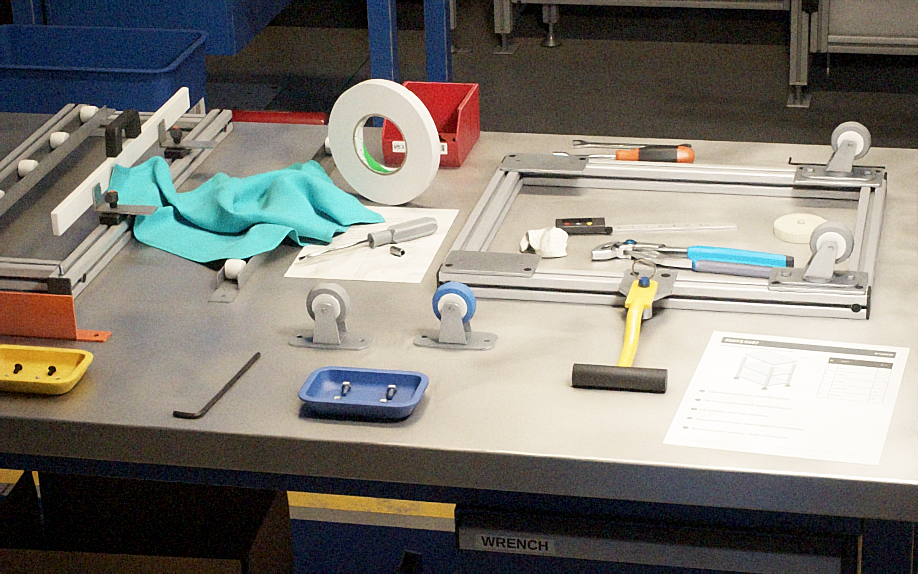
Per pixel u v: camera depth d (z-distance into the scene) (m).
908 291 2.582
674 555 2.273
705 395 2.354
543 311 2.569
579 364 2.380
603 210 2.851
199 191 2.961
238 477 2.391
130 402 2.392
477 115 3.103
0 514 2.823
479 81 6.055
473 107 3.076
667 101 5.842
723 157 3.012
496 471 2.265
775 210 2.828
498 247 2.751
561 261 2.703
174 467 2.404
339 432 2.308
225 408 2.370
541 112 5.800
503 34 6.253
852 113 5.700
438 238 2.783
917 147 5.453
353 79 6.113
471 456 2.264
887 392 2.344
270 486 2.386
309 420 2.336
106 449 2.361
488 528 2.313
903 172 2.934
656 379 2.355
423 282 2.660
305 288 2.657
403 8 6.727
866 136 2.803
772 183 2.875
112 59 4.623
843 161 2.815
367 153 2.907
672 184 2.897
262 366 2.462
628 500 2.295
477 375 2.420
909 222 2.775
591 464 2.237
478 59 6.235
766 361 2.424
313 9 6.754
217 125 3.125
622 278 2.561
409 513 3.875
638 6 6.651
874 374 2.384
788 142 5.521
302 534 3.376
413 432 2.302
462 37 6.432
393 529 3.380
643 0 6.111
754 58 6.148
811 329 2.496
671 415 2.315
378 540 3.351
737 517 2.274
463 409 2.346
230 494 2.915
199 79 4.528
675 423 2.297
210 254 2.757
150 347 2.520
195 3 4.680
